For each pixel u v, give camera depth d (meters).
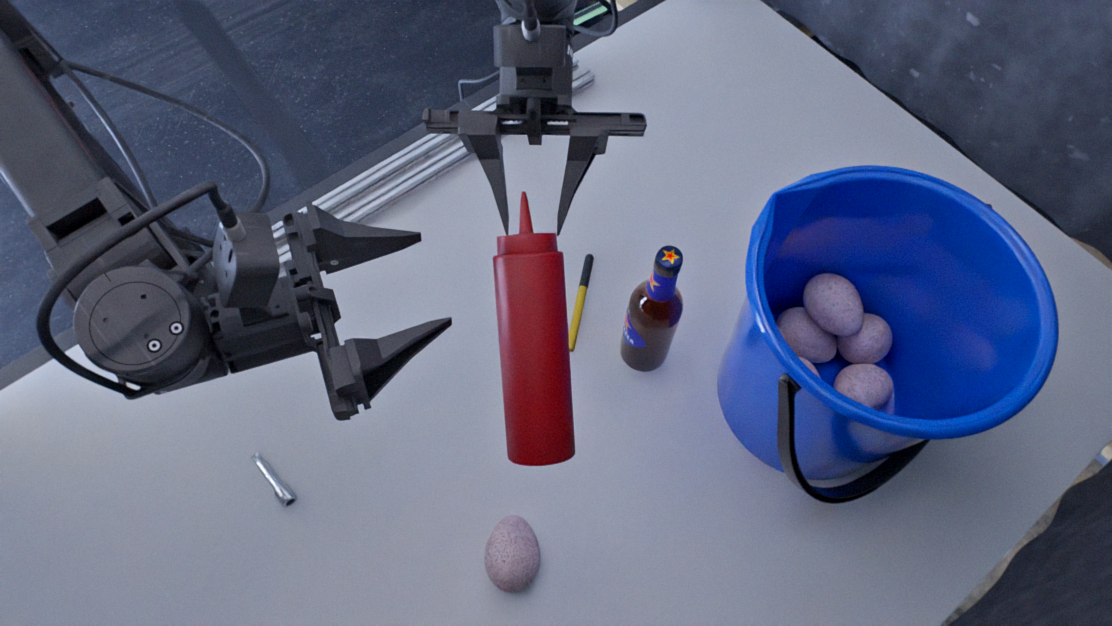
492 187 0.547
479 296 0.926
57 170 0.476
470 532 0.793
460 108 1.074
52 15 2.351
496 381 0.873
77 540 0.790
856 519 0.797
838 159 1.024
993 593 0.744
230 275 0.414
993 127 0.969
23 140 0.479
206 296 0.883
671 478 0.819
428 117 0.549
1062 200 0.951
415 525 0.796
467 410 0.857
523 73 0.528
